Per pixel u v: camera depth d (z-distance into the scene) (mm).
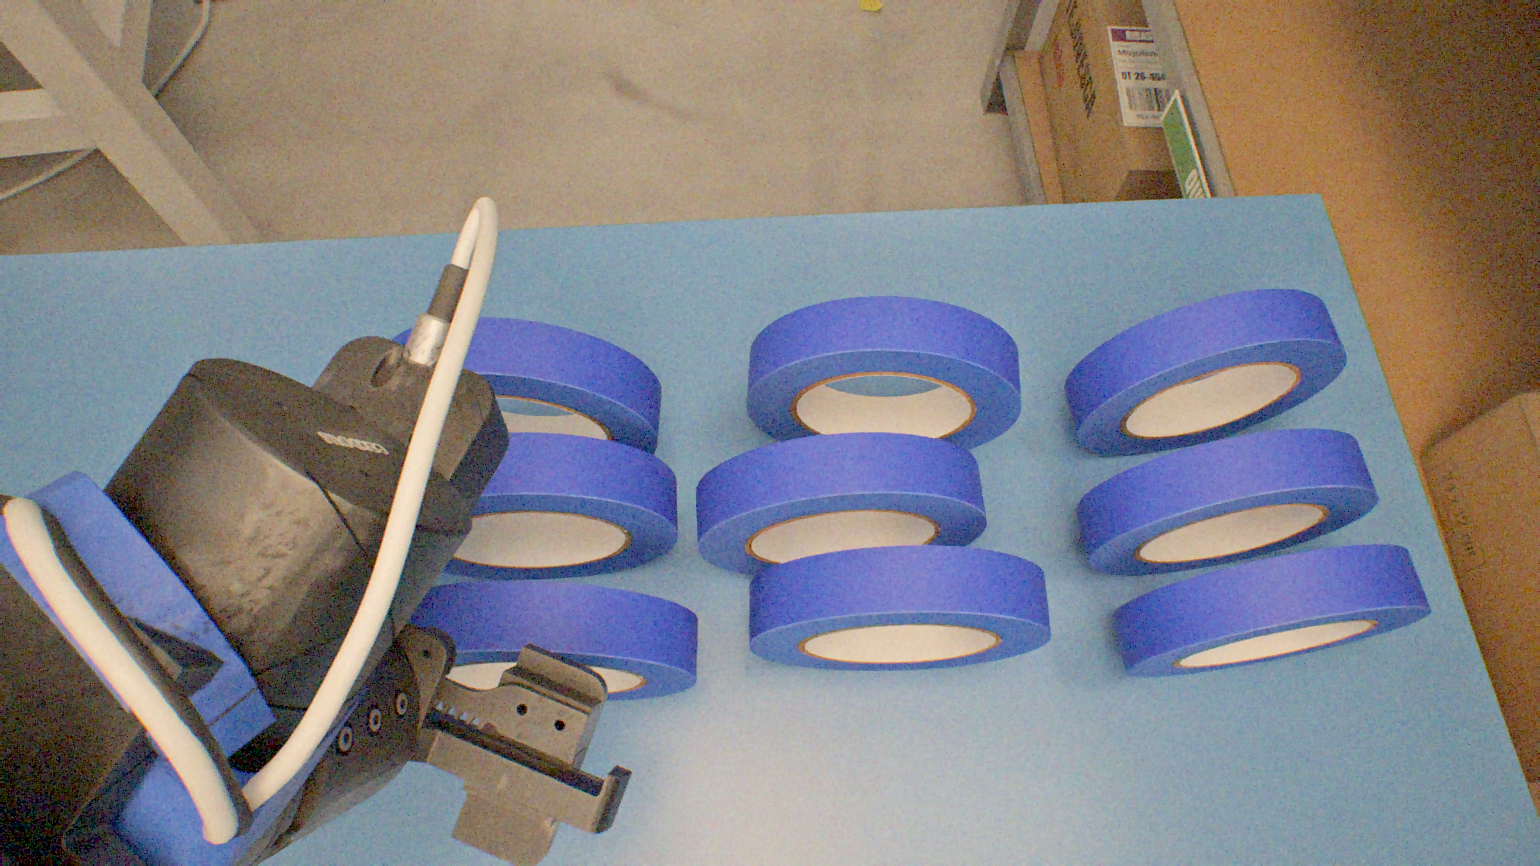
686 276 565
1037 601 400
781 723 471
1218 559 497
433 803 449
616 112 1582
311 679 192
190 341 534
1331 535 522
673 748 464
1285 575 386
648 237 574
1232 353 428
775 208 1524
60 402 516
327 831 442
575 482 391
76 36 1029
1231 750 475
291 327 540
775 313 558
